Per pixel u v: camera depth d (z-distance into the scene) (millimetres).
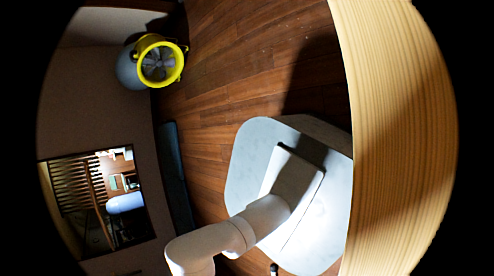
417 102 72
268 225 394
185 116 1477
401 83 78
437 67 58
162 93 1842
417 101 72
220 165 1201
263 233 379
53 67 1092
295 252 472
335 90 612
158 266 1929
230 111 1051
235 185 629
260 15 788
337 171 365
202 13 1139
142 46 1158
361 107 100
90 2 804
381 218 94
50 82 1091
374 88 91
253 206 435
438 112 63
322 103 659
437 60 57
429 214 68
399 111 82
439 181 64
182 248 272
